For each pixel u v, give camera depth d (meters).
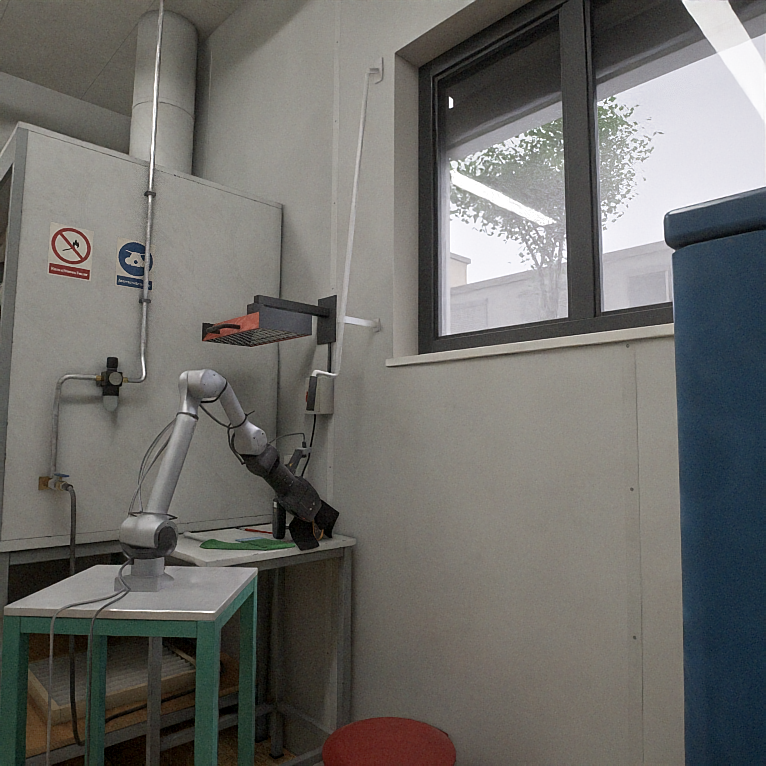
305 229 2.110
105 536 1.707
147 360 1.826
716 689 0.198
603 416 1.249
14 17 2.677
